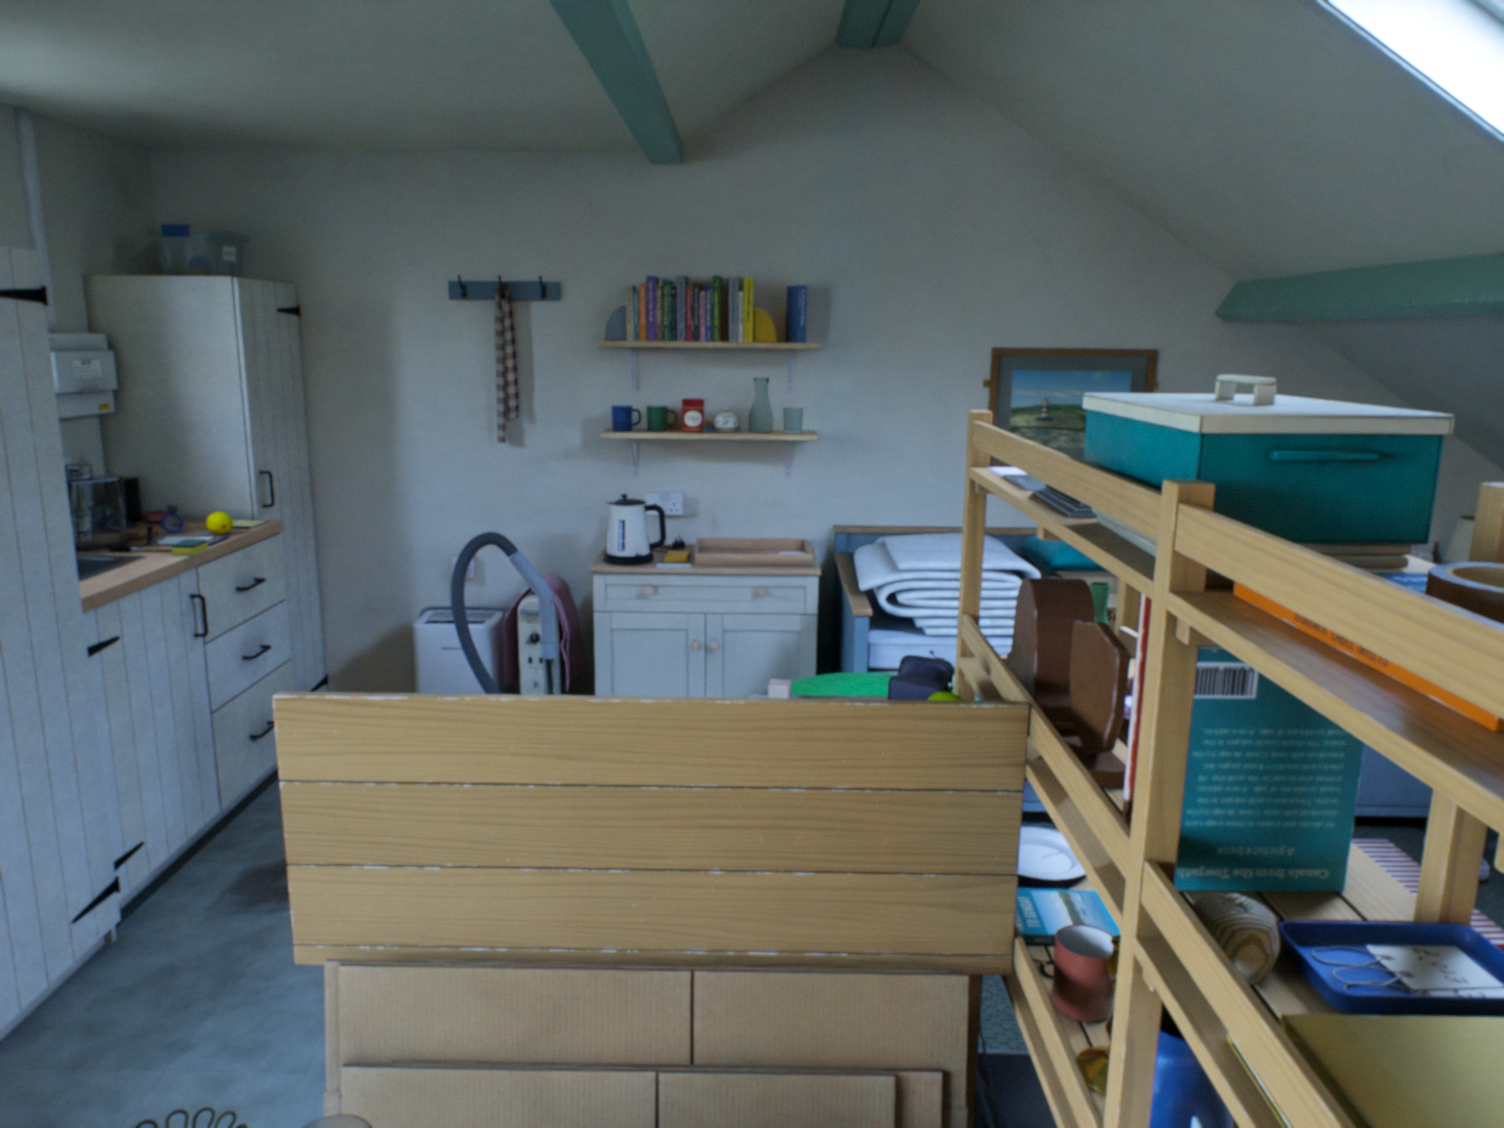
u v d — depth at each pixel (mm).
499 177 3911
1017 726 1329
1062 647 1459
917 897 1379
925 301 3987
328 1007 1354
